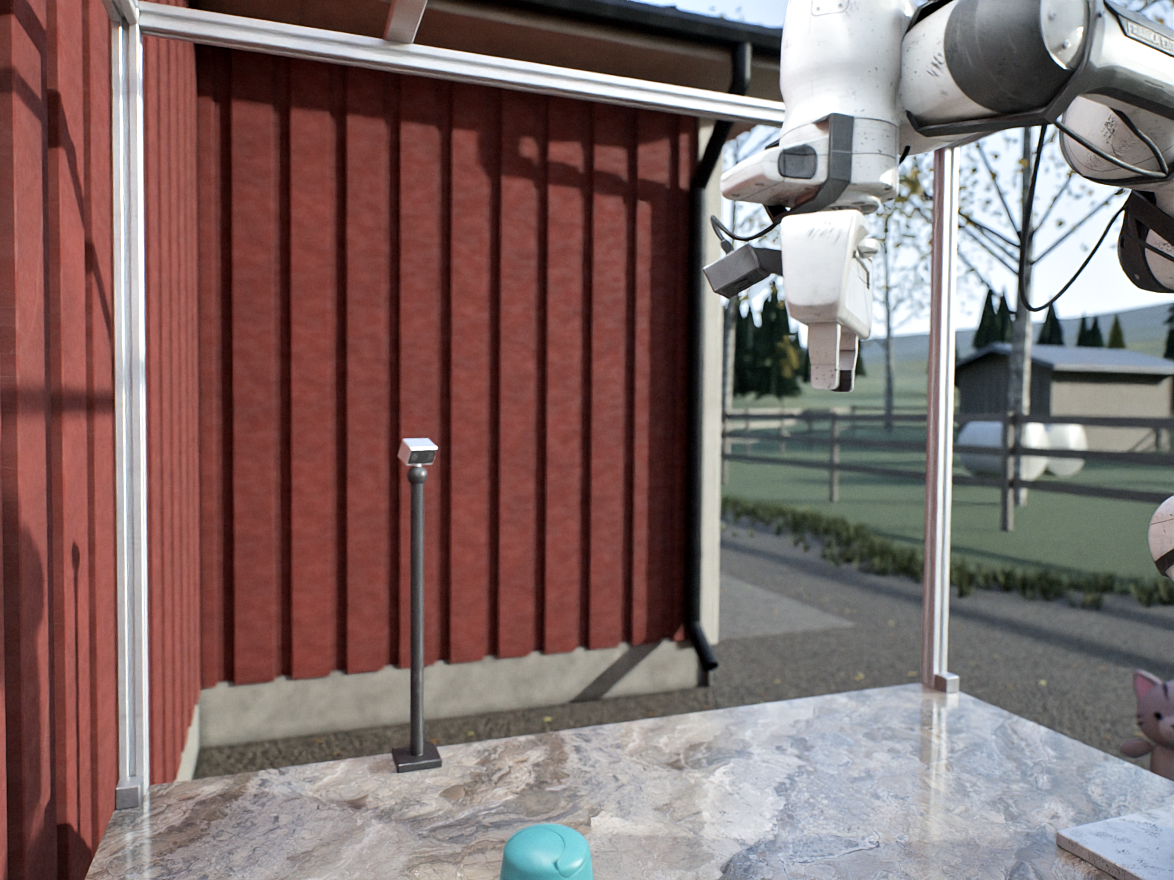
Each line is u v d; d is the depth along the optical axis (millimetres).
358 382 3144
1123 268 867
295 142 3036
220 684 3021
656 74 3386
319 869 864
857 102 588
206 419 2964
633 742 1202
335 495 3147
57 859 1105
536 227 3388
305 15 2902
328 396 3107
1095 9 540
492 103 3307
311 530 3102
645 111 3519
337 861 880
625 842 923
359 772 1095
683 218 3599
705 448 3652
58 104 1077
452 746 1182
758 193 613
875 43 587
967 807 1012
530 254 3363
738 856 896
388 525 3220
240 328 2993
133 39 992
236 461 3003
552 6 2920
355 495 3154
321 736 3118
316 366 3089
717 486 3679
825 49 591
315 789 1045
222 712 3027
